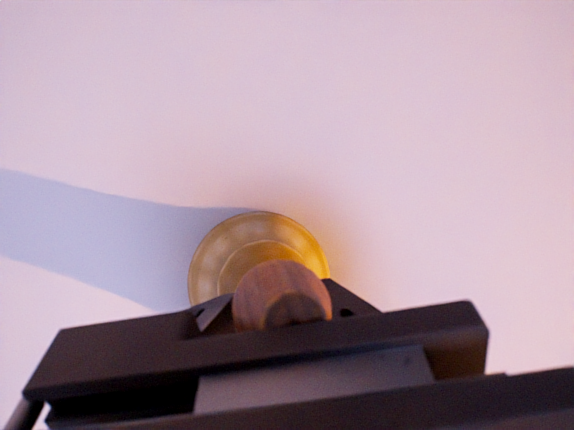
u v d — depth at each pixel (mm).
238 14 249
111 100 236
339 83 252
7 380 216
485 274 251
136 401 81
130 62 239
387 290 243
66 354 81
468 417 55
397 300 243
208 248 224
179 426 62
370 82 254
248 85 246
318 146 247
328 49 253
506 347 248
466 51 264
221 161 239
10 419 75
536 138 263
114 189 231
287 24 252
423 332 69
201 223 235
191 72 243
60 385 74
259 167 242
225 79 244
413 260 246
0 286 220
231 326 118
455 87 260
